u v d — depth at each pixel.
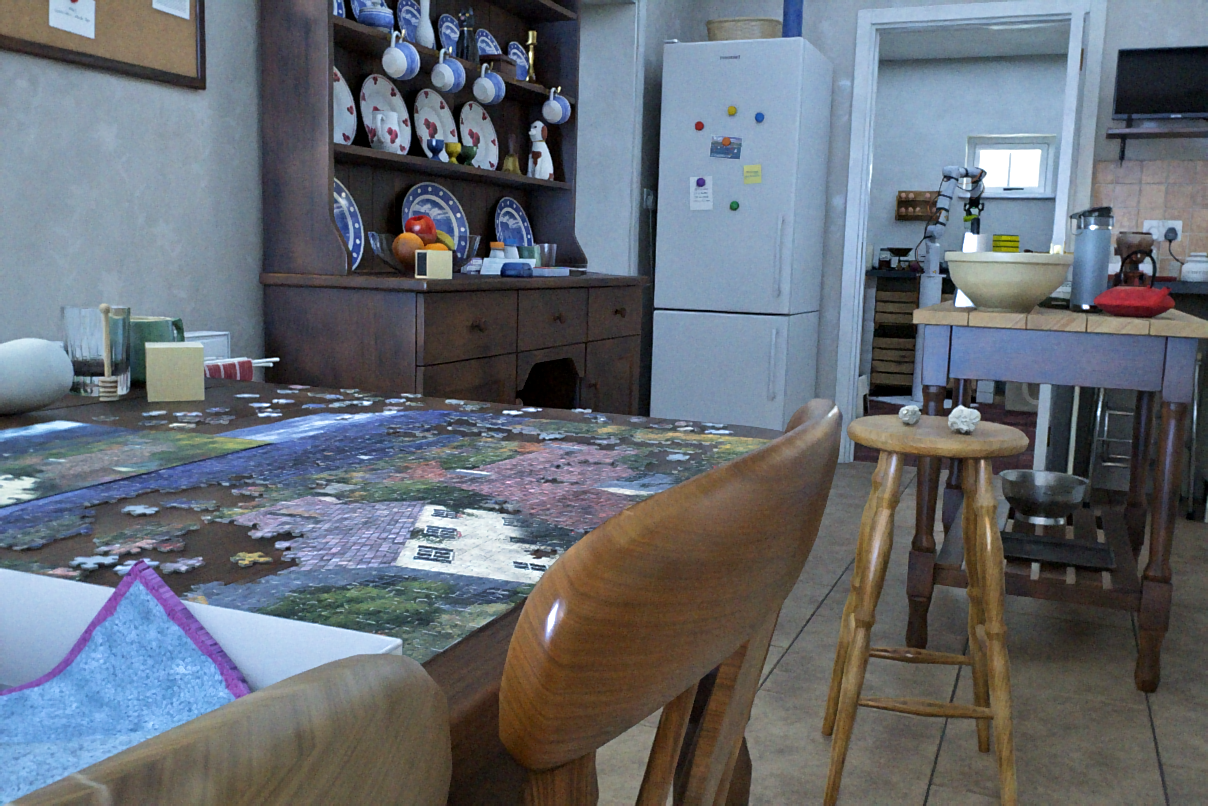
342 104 2.716
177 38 2.268
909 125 8.096
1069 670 2.589
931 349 2.553
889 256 8.259
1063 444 4.800
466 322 2.576
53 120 2.022
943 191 7.379
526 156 3.703
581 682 0.406
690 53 4.585
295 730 0.169
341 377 2.503
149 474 0.847
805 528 0.571
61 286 2.067
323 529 0.698
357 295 2.461
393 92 2.926
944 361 2.545
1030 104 7.763
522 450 1.000
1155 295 2.418
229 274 2.480
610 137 4.693
